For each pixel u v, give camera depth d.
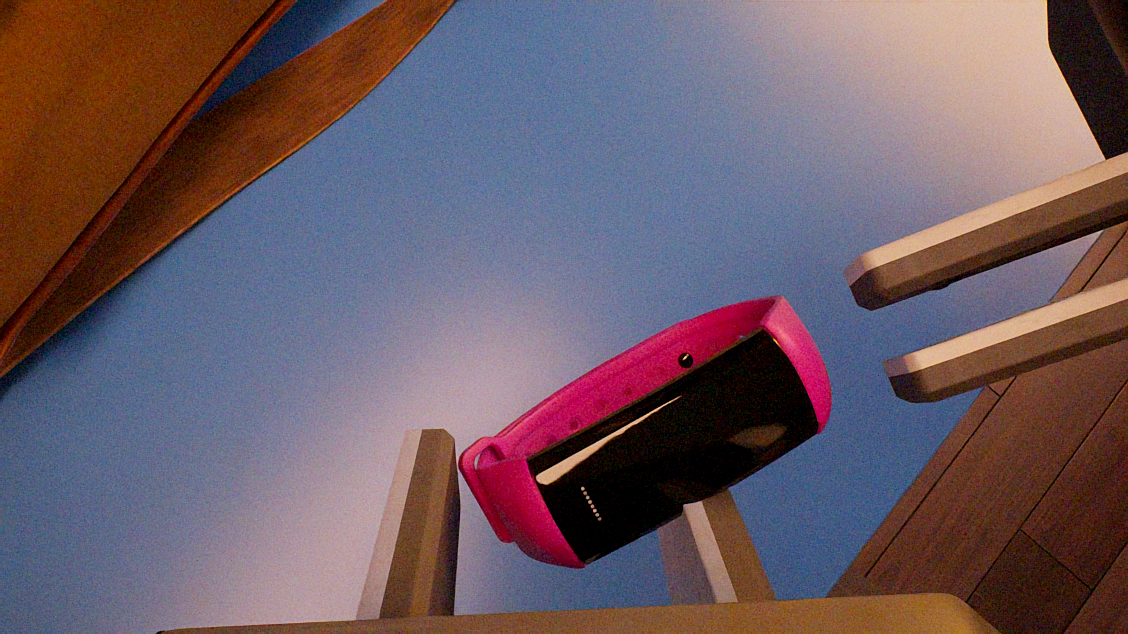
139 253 0.374
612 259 0.391
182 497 0.365
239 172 0.387
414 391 0.377
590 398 0.175
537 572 0.366
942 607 0.091
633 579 0.367
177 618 0.357
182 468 0.367
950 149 0.407
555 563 0.132
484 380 0.379
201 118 0.391
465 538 0.367
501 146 0.398
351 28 0.401
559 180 0.396
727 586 0.110
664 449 0.126
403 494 0.133
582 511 0.126
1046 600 1.122
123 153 0.309
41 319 0.362
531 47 0.407
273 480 0.368
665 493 0.127
